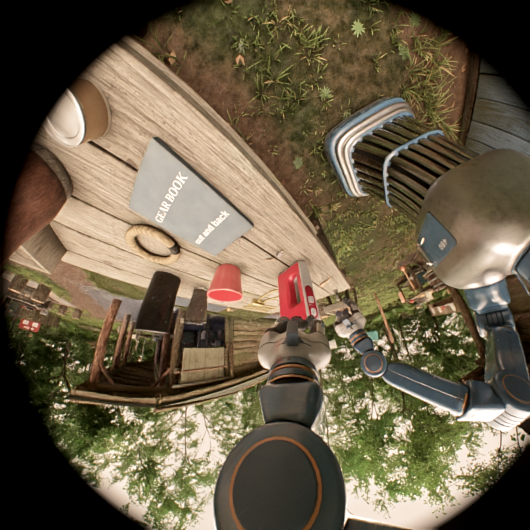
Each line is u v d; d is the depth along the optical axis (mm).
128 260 243
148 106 51
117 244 189
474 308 225
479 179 112
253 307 792
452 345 5478
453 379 4688
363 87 294
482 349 685
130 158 85
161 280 301
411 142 258
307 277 362
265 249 325
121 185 106
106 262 218
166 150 94
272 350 146
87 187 76
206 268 355
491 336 147
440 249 257
